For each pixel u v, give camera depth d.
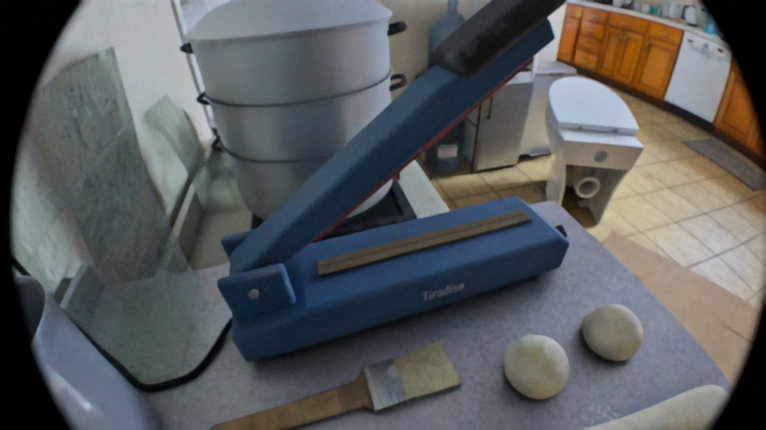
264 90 0.369
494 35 0.197
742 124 2.363
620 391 0.251
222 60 0.356
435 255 0.303
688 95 2.865
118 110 0.490
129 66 0.536
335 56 0.368
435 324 0.313
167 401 0.256
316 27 0.336
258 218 0.569
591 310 0.316
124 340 0.302
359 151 0.229
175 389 0.265
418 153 0.248
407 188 0.776
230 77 0.366
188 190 0.697
